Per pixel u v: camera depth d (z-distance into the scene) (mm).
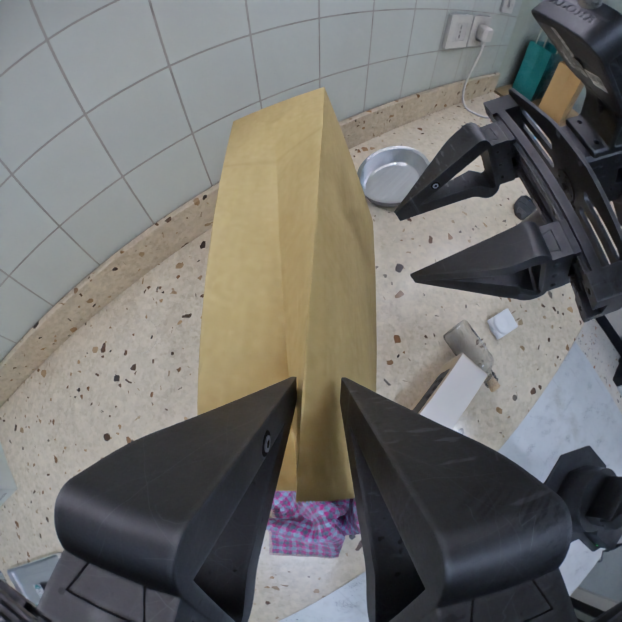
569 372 487
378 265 447
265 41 277
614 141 83
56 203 261
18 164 191
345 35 325
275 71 324
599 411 449
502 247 129
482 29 405
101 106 221
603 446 419
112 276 399
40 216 254
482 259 138
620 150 86
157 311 425
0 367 317
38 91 156
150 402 375
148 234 395
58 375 385
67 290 358
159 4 169
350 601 353
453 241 463
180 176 369
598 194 96
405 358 395
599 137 91
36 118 174
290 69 334
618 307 107
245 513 61
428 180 175
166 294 435
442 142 559
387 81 452
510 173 167
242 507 62
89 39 154
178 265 453
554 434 444
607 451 413
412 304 423
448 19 371
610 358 1227
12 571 219
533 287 149
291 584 284
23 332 332
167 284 441
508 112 151
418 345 401
